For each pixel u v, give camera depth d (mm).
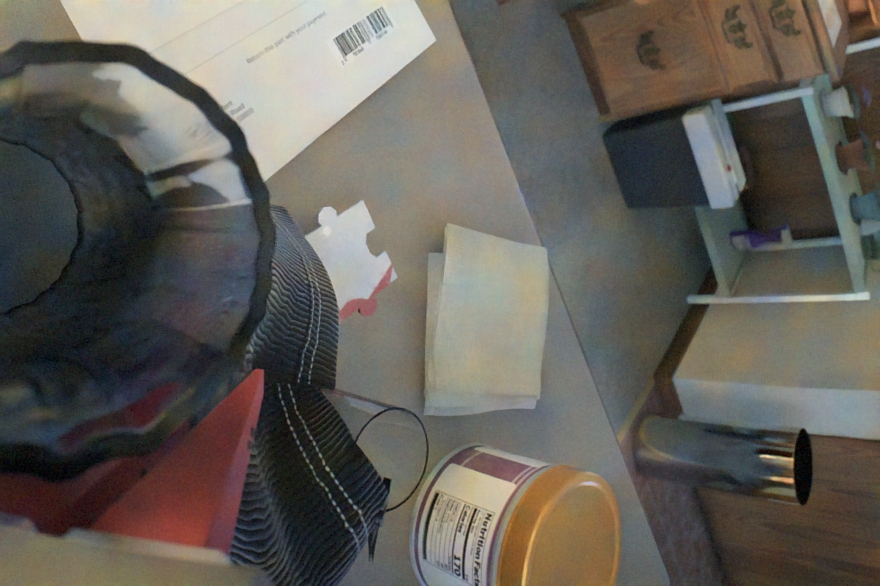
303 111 343
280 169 322
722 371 1616
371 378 319
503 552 257
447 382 337
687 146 1672
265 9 344
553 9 1875
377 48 397
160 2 298
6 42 237
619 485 441
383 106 388
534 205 1545
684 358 1751
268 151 319
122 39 277
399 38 414
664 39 1662
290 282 235
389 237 360
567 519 275
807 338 1588
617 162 1846
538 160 1610
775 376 1498
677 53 1646
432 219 389
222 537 84
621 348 1643
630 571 418
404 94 404
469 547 271
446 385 336
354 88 374
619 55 1765
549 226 1565
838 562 1420
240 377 146
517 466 310
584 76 1897
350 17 388
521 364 389
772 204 2129
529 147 1598
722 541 1680
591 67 1880
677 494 1643
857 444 1318
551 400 415
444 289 367
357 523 180
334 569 170
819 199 2007
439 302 362
